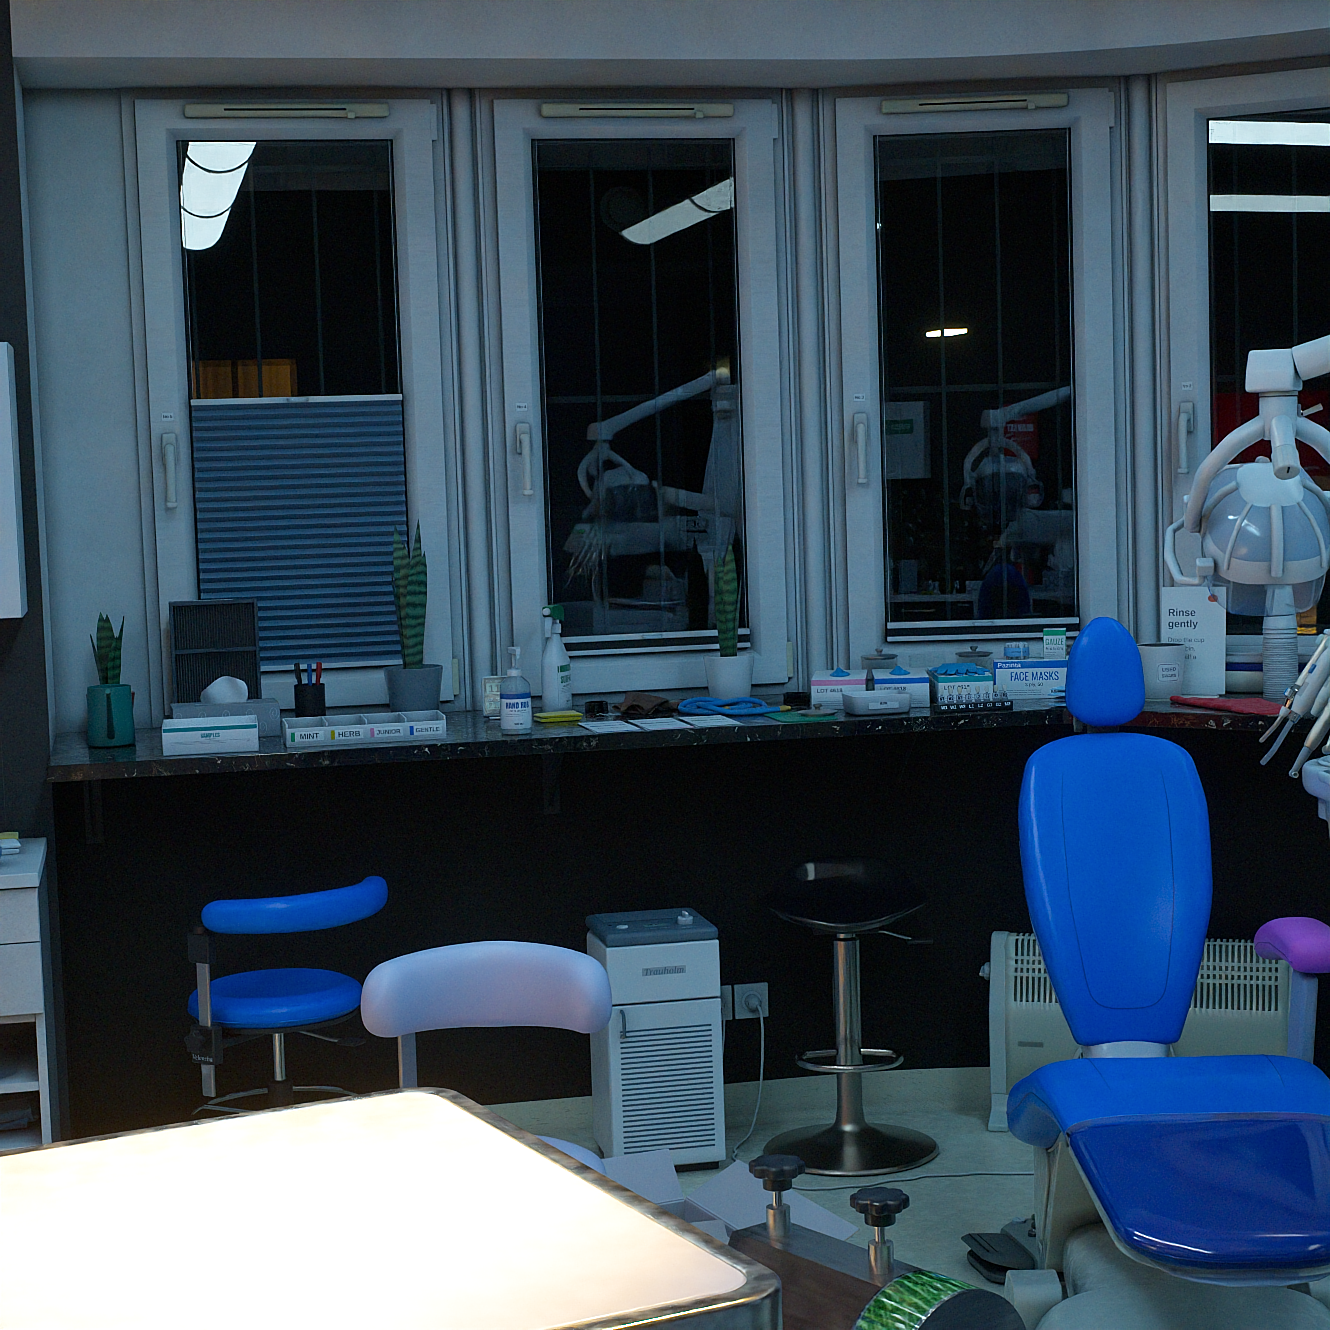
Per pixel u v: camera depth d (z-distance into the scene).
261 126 5.614
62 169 5.557
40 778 5.229
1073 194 5.896
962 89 5.889
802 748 5.837
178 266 5.611
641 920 5.543
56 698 5.641
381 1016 3.846
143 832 5.516
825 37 5.479
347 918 5.036
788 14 5.458
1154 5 5.428
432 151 5.722
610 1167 4.770
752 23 5.441
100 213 5.582
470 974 3.948
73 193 5.566
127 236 5.599
